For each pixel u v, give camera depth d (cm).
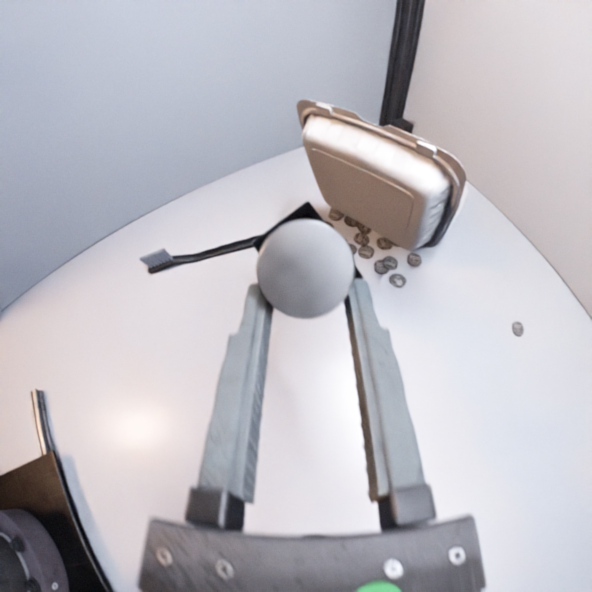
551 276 38.4
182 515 25.4
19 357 34.6
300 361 34.2
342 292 11.0
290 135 51.0
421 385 32.0
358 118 22.0
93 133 30.4
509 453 26.7
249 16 27.9
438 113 46.2
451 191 22.5
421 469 6.5
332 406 31.5
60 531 20.2
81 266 43.0
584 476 22.6
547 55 20.9
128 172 39.1
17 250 34.5
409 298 37.6
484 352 33.3
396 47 40.5
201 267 41.3
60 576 15.9
